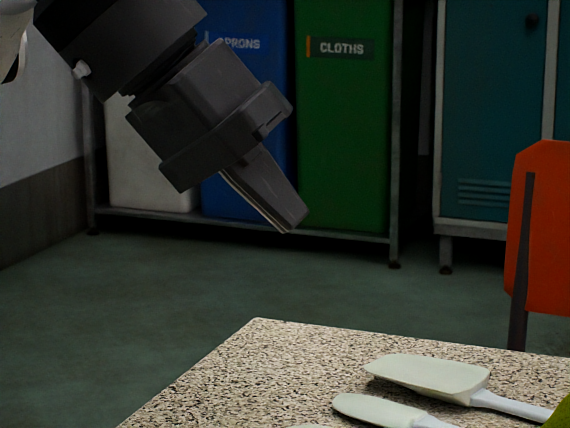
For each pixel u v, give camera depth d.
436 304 3.471
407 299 3.511
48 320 3.362
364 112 3.731
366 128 3.741
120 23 0.795
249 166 0.848
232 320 3.356
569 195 1.494
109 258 3.887
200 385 1.006
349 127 3.760
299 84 3.783
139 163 4.049
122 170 4.079
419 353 1.069
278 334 1.114
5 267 3.789
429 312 3.409
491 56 3.504
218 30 3.833
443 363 1.004
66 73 4.002
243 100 0.816
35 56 3.834
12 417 2.775
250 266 3.804
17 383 2.956
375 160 3.756
